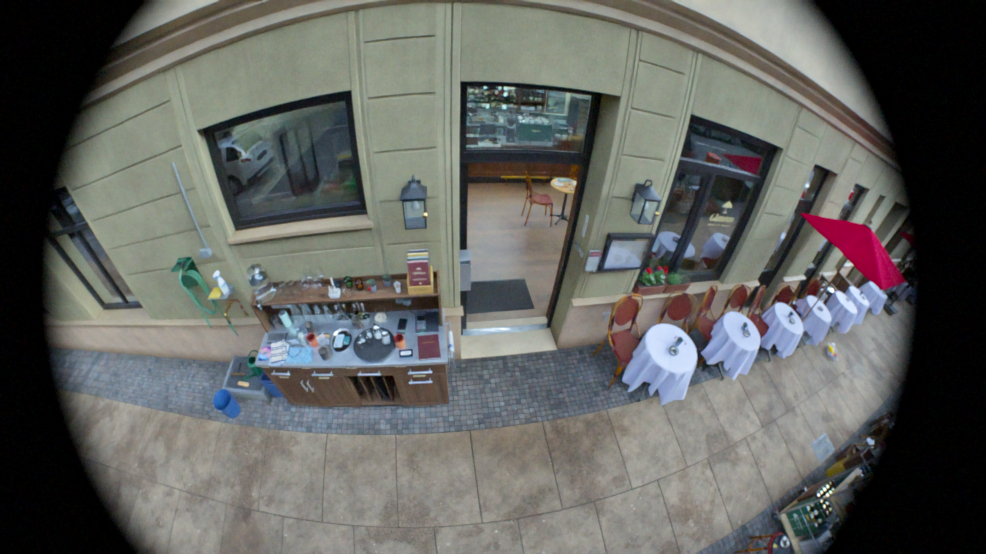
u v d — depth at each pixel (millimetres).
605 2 1340
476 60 1640
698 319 3456
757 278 3505
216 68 1272
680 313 3233
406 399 2892
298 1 1128
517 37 1552
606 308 3314
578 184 2803
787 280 3615
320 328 2655
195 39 1059
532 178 6965
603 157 2271
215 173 1843
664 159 2204
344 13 1293
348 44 1441
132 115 1209
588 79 1764
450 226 2450
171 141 1473
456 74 1689
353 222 2292
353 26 1365
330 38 1385
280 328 2615
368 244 2450
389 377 2968
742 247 3019
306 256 2430
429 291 2476
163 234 1950
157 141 1424
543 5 1392
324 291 2467
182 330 2755
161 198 1740
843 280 3706
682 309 3206
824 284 3436
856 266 1891
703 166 2362
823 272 3871
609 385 3244
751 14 1278
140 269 2107
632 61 1672
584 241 2805
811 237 3097
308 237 2315
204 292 2483
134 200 1642
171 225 1922
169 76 1168
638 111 1932
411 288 2432
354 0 1230
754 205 2705
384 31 1426
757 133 2010
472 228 5521
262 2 1035
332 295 2386
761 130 1985
